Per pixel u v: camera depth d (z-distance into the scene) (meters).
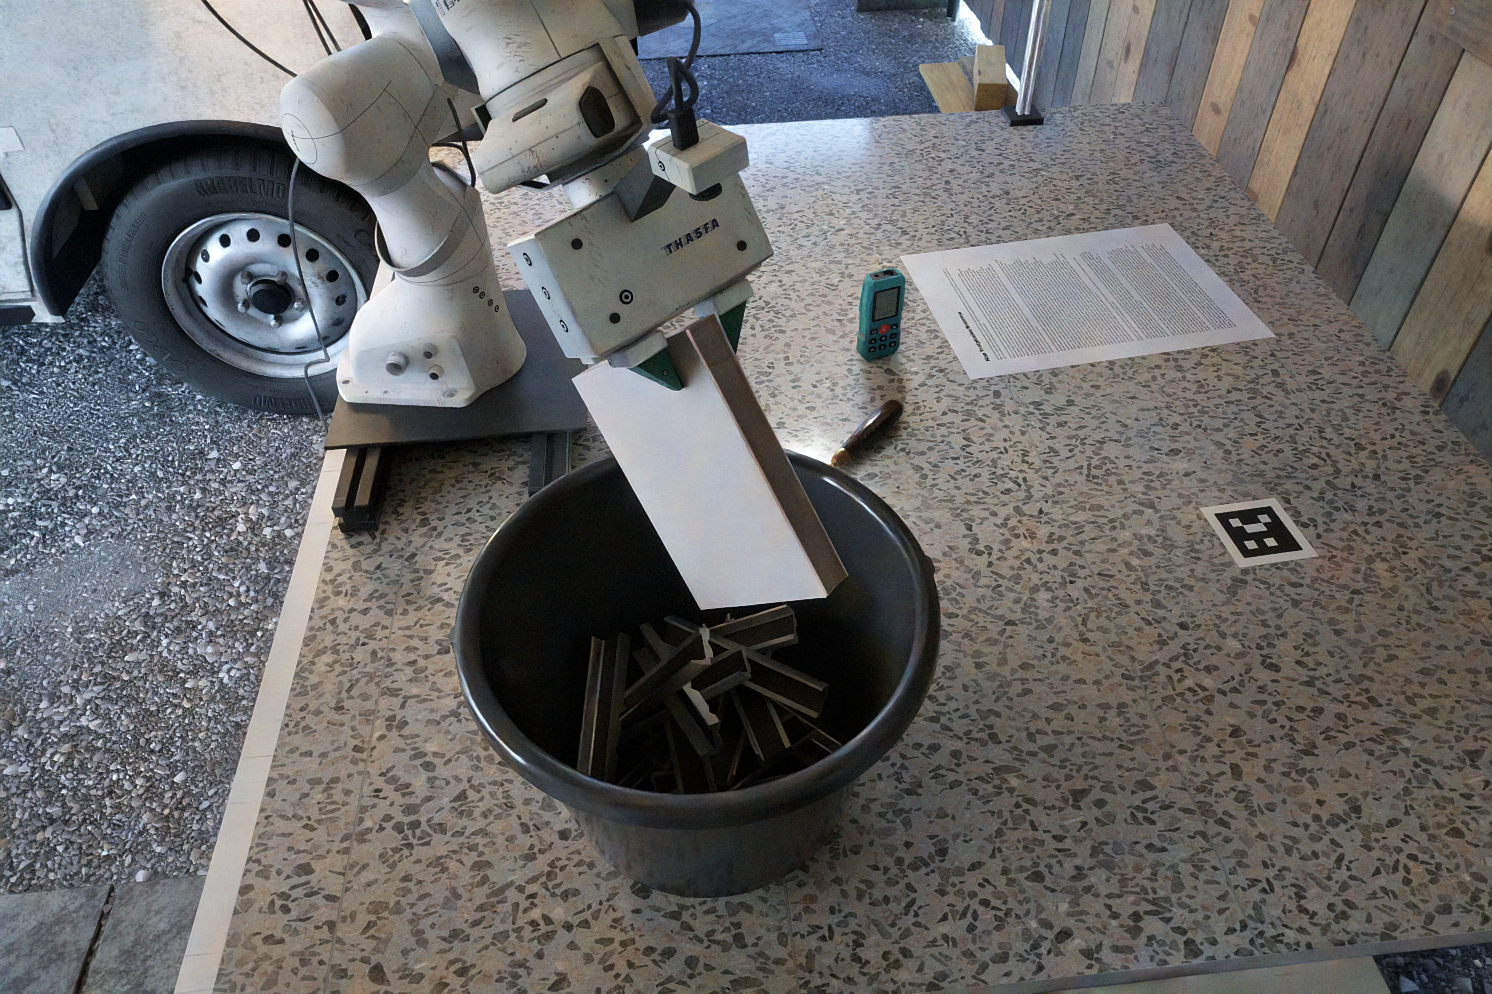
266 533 2.342
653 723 0.878
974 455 1.221
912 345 1.376
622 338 0.596
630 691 0.888
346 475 1.153
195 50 1.967
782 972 0.803
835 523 0.860
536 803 0.909
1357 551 1.104
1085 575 1.086
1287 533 1.124
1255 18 2.345
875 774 0.924
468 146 1.807
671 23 0.671
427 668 1.014
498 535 0.802
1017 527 1.137
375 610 1.067
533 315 1.358
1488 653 1.007
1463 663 1.000
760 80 4.041
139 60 1.963
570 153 0.523
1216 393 1.296
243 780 0.933
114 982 1.637
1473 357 1.789
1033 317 1.417
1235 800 0.901
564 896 0.849
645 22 0.655
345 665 1.018
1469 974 1.623
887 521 0.809
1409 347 1.942
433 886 0.857
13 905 1.728
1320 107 2.142
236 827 0.900
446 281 1.155
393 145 1.015
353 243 2.295
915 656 0.716
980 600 1.064
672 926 0.830
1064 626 1.039
